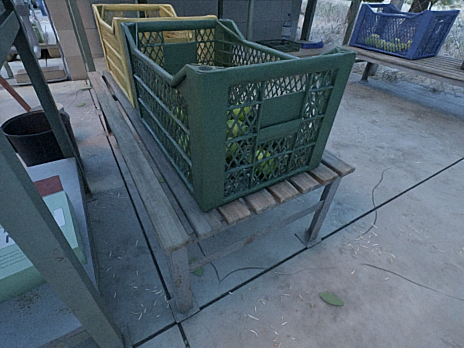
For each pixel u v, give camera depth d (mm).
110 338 556
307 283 778
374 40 1905
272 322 685
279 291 754
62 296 408
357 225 973
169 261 535
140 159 685
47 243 339
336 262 840
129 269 794
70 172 863
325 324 686
